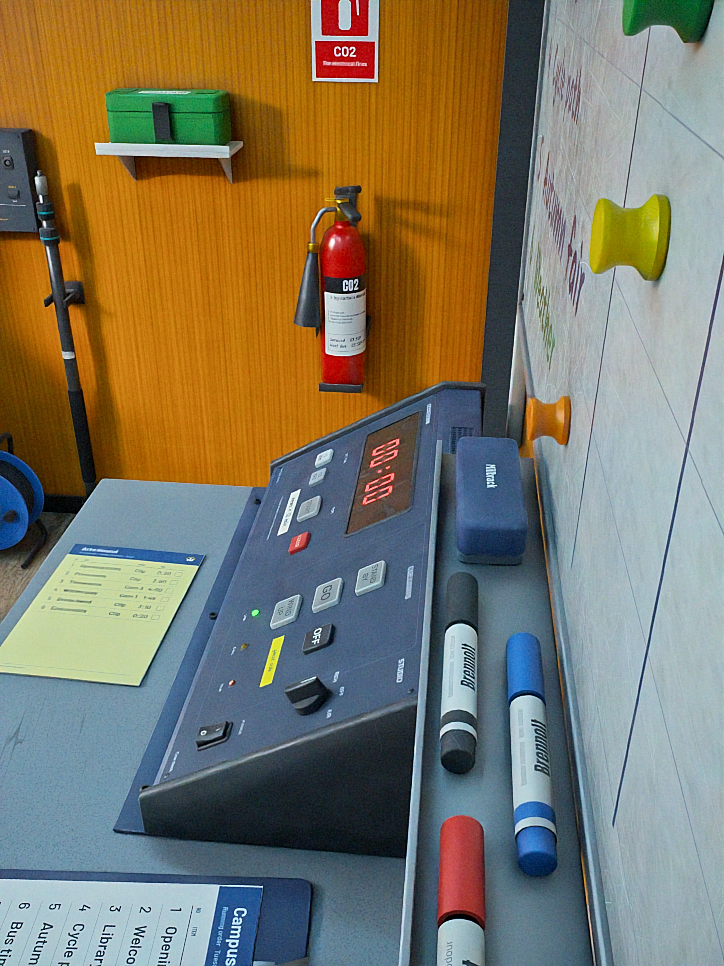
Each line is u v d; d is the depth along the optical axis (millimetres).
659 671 282
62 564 996
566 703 445
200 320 2445
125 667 855
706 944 222
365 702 640
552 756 426
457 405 1002
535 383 737
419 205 2239
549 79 763
